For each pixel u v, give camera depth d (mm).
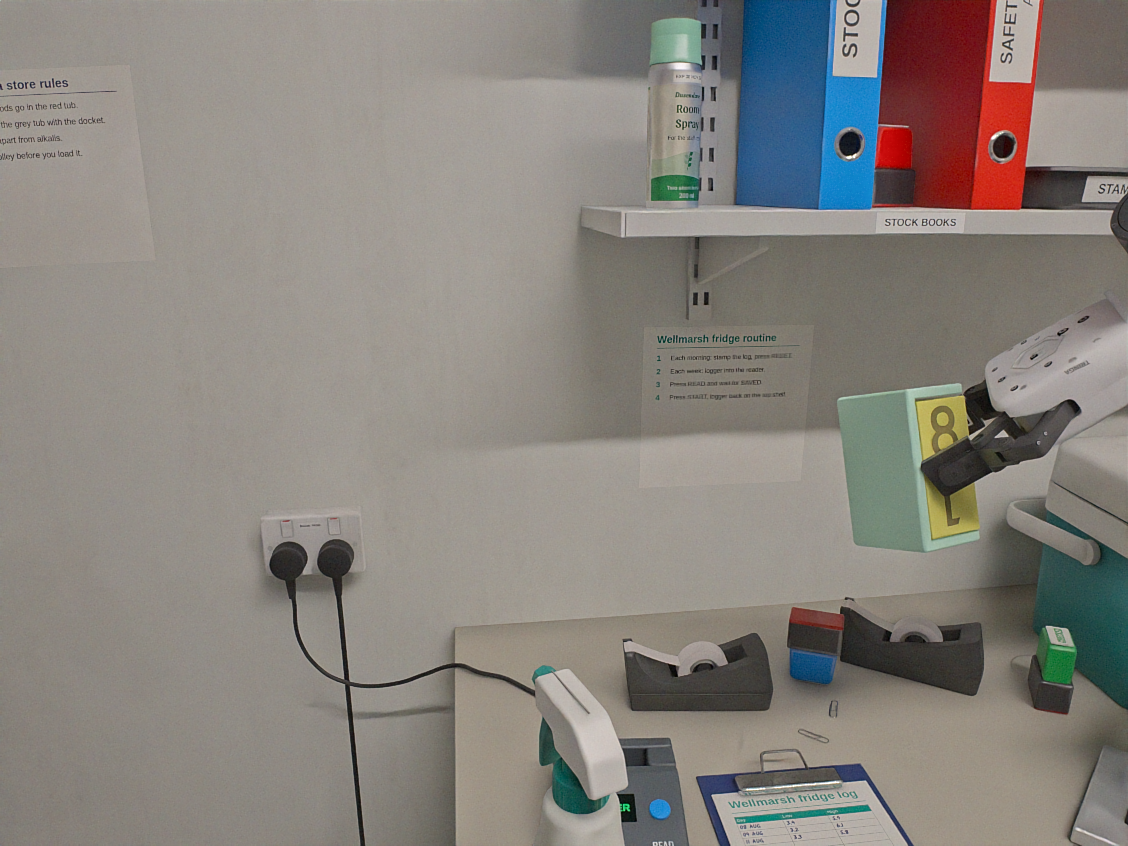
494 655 970
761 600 1077
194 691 1018
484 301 927
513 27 851
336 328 916
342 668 1033
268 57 831
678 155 747
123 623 982
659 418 989
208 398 920
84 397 903
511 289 927
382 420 951
